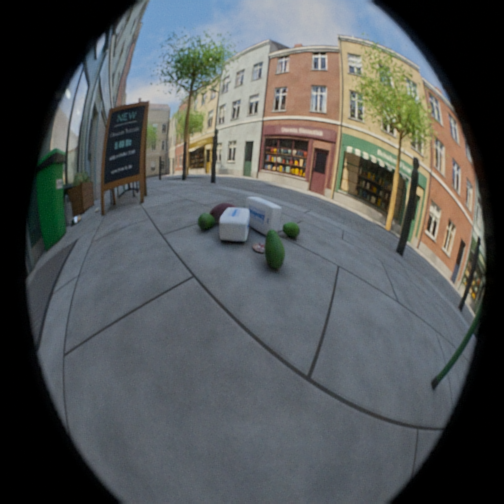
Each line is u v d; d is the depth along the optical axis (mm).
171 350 167
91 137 1028
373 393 120
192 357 169
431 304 275
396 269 549
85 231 407
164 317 208
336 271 422
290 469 70
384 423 71
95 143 1279
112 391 74
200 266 347
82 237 344
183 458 64
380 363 159
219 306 256
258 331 226
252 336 216
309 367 178
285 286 331
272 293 306
